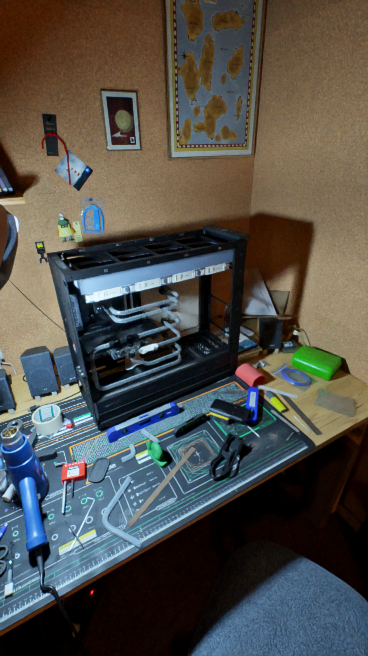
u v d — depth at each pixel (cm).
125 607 121.1
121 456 93.5
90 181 114.1
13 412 110.2
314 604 83.7
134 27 101.1
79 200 115.0
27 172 103.9
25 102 96.2
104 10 95.9
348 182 106.9
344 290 118.8
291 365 131.3
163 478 86.9
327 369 119.7
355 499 140.6
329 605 83.3
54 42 93.5
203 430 101.5
